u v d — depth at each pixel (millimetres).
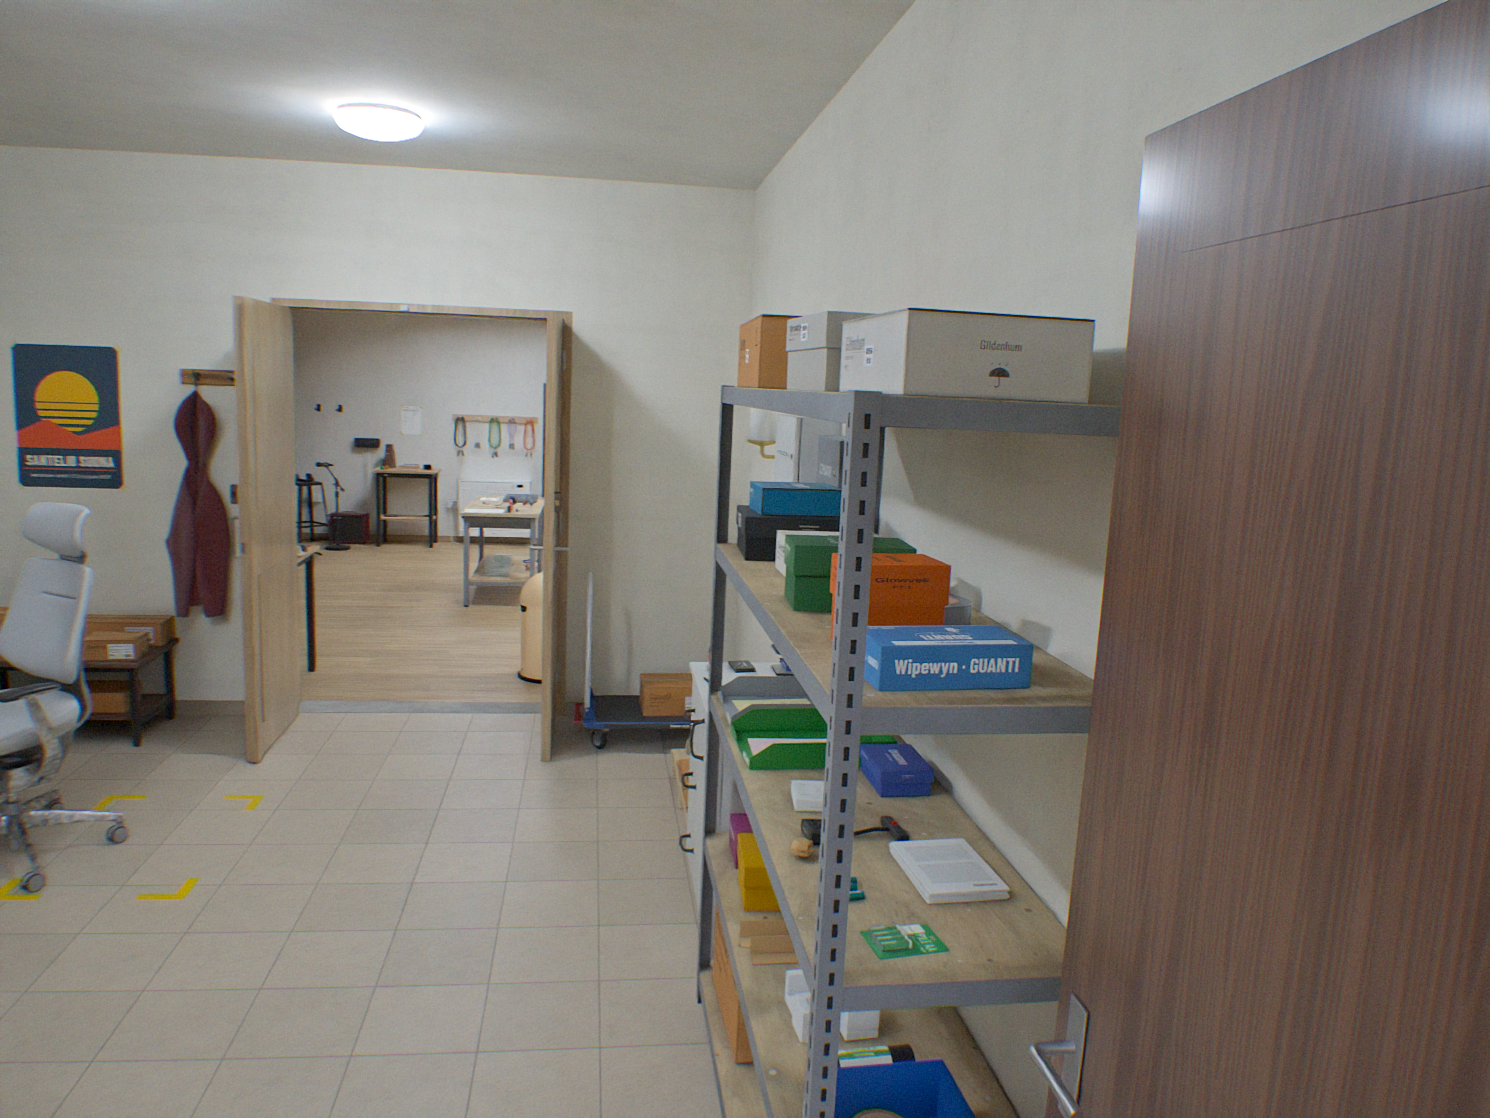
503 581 8175
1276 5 1204
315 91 3720
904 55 2724
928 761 2422
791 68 3247
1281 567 891
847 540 1387
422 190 5084
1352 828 793
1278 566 895
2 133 4522
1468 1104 670
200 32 3079
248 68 3449
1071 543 1722
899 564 1702
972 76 2218
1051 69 1825
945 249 2377
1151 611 1107
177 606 5123
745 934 2426
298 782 4536
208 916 3381
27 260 4880
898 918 1701
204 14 2918
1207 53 1347
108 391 5028
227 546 5129
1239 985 930
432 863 3847
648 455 5452
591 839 4120
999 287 2052
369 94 3741
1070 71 1749
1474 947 672
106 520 5125
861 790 2248
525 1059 2752
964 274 2251
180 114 4113
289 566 5188
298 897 3541
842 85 3405
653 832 4212
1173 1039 1035
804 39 2968
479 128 4211
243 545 4583
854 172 3243
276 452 4915
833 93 3503
